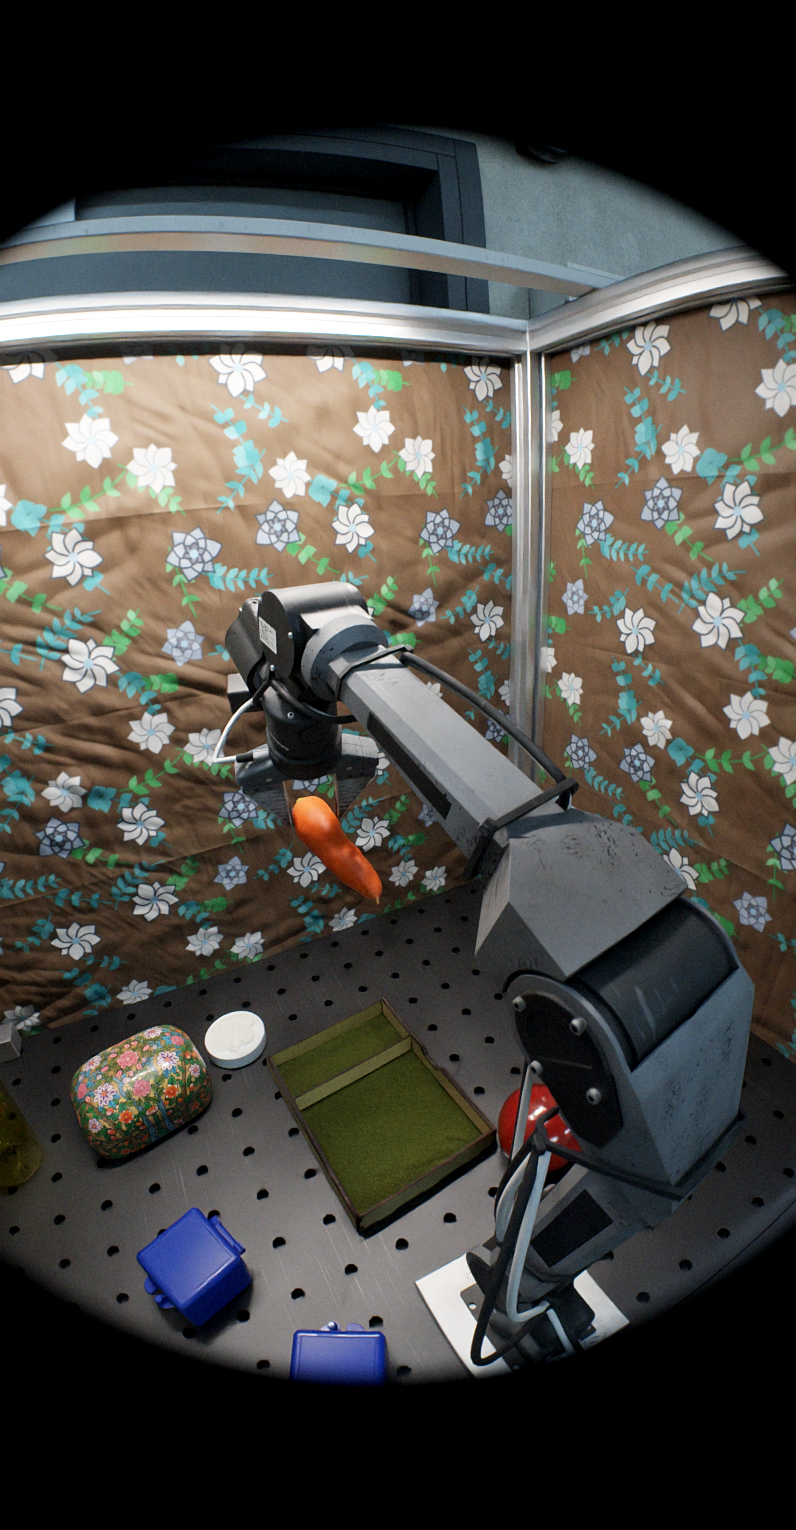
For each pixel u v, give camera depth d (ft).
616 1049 0.572
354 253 1.461
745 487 1.646
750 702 1.824
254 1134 1.876
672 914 0.715
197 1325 1.259
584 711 2.579
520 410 2.312
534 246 3.024
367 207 2.863
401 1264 1.449
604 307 1.795
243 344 1.824
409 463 2.234
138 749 2.142
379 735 0.943
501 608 2.666
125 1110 1.758
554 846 0.734
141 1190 1.682
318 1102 1.972
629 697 2.317
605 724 2.478
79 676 1.963
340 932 2.872
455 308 2.946
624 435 2.003
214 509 1.977
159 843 2.304
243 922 2.613
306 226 1.333
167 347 1.728
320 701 1.316
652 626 2.126
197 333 1.668
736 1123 0.688
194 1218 1.445
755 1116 1.730
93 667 1.975
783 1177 1.498
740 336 1.491
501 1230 0.915
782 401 1.451
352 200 2.816
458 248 1.520
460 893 3.099
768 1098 1.783
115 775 2.135
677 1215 1.473
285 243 1.361
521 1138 0.934
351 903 2.862
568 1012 0.616
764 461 1.564
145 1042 1.962
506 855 0.730
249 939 2.660
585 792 2.699
